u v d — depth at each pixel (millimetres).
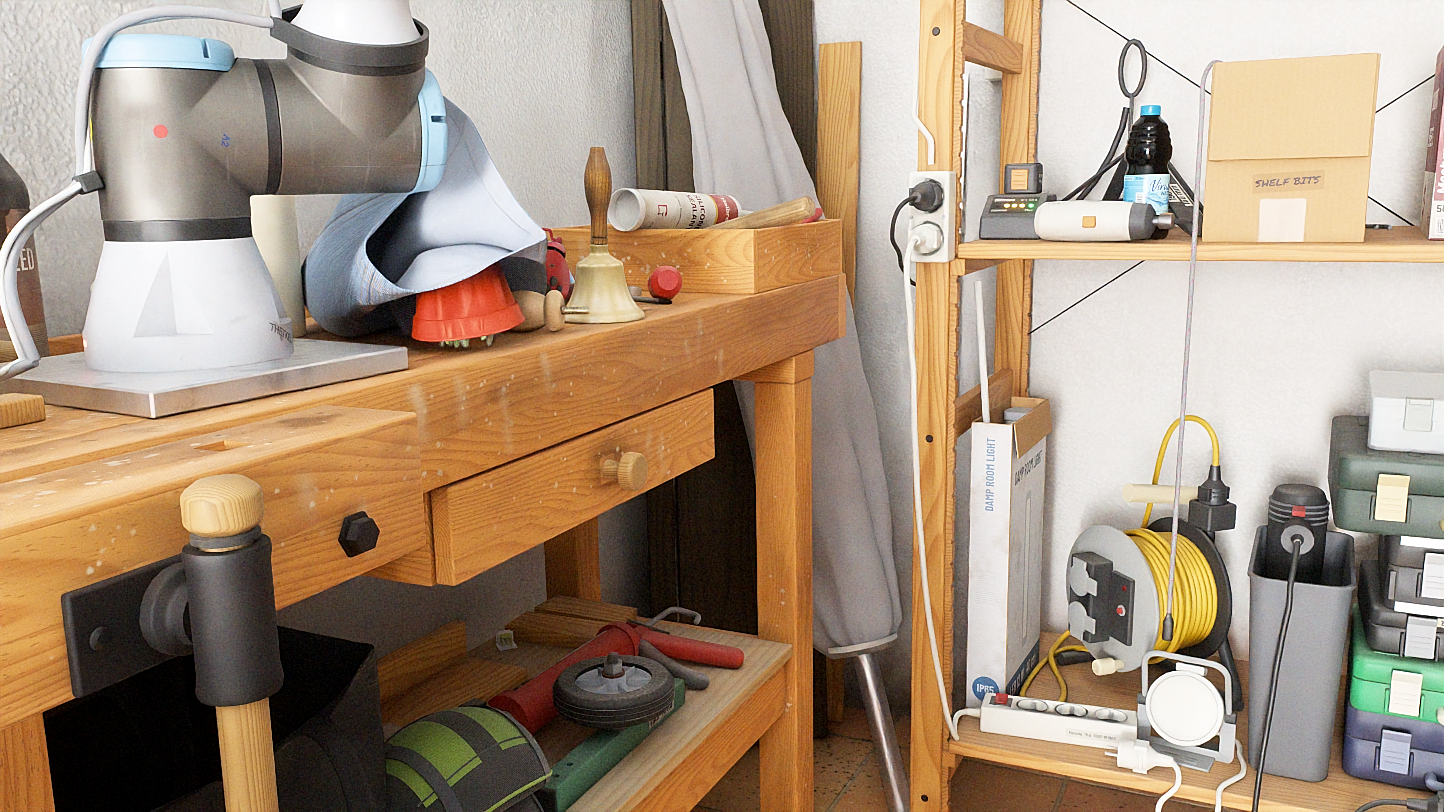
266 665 532
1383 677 1495
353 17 778
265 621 530
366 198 999
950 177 1498
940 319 1569
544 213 1842
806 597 1566
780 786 1594
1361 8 1751
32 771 600
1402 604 1475
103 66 743
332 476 641
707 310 1239
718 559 2089
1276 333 1878
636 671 1278
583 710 1193
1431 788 1488
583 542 1682
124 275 761
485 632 1779
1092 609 1760
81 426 677
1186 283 1920
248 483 524
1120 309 1971
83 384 721
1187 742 1594
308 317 1292
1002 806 1917
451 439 874
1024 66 1913
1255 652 1544
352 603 1516
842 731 2181
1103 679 1867
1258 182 1428
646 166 2022
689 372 1212
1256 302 1882
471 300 922
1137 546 1760
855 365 1919
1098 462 2031
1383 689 1497
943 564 1631
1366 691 1507
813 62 2117
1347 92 1366
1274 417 1902
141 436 647
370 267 865
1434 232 1395
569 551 1672
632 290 1345
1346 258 1359
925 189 1477
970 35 1616
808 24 2075
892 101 2070
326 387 790
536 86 1802
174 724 1074
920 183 1491
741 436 2086
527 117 1784
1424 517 1424
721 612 2095
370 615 1547
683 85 1944
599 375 1054
